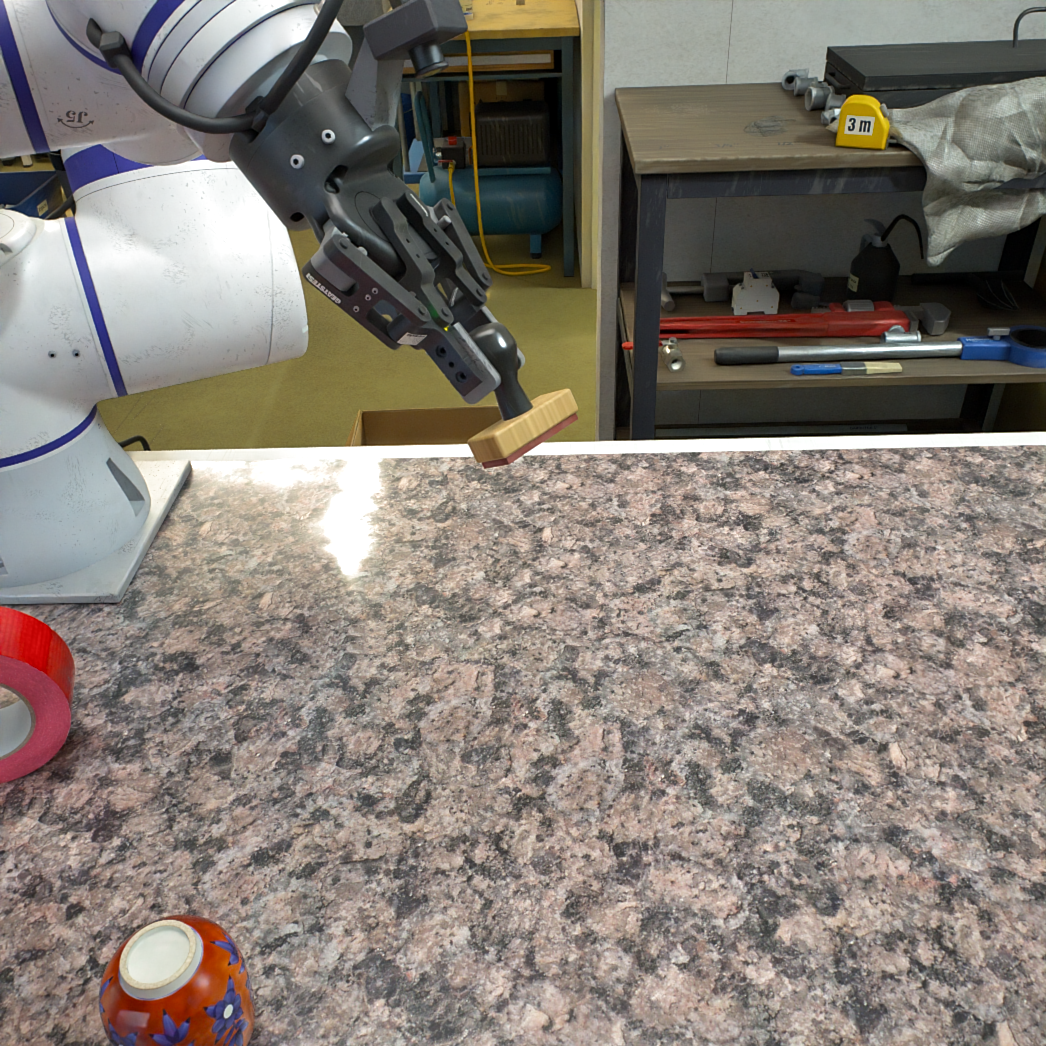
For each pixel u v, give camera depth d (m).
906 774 0.682
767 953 0.579
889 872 0.620
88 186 0.811
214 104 0.453
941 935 0.584
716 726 0.724
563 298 3.294
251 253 0.834
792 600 0.836
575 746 0.713
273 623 0.835
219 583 0.882
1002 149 1.432
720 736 0.716
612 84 1.843
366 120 0.468
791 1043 0.536
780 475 0.993
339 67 0.472
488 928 0.598
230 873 0.636
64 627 0.840
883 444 1.039
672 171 1.460
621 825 0.656
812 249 2.024
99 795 0.692
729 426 2.187
